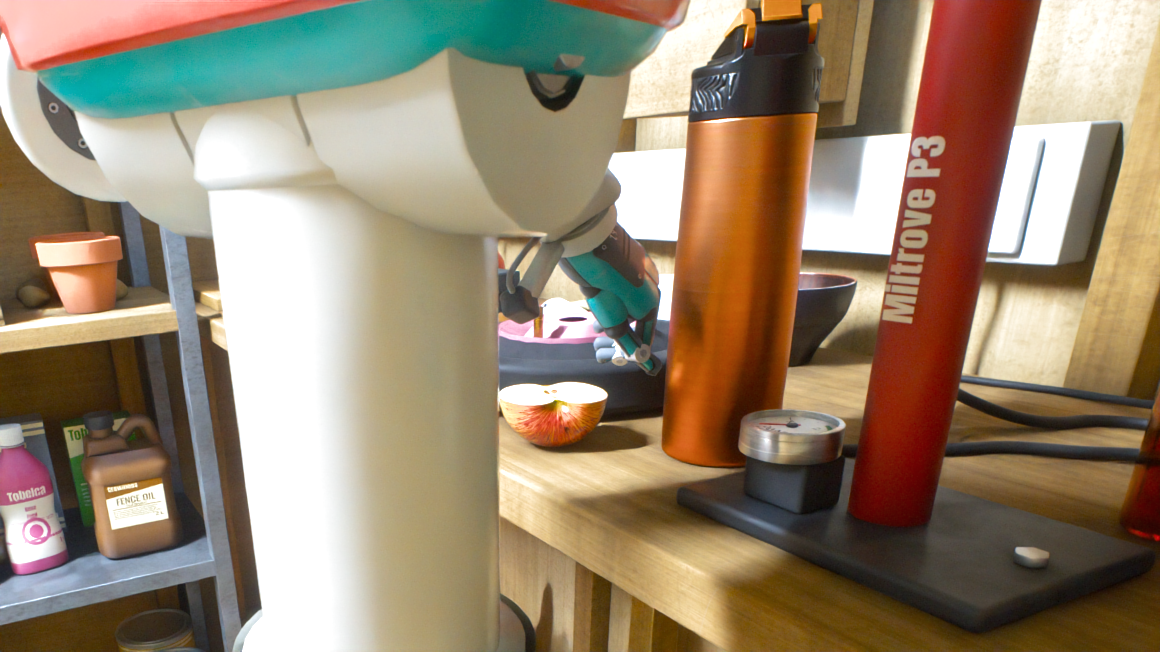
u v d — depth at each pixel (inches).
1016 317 28.73
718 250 19.91
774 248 19.64
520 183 8.59
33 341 46.82
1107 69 25.06
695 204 20.06
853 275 33.82
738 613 15.87
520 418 23.37
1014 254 26.97
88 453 53.73
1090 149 24.82
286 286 9.61
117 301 54.72
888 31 30.56
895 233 15.44
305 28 7.53
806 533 16.80
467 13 7.01
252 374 10.44
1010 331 29.00
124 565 55.65
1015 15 13.31
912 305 15.32
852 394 27.39
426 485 10.54
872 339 33.67
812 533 16.78
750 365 20.65
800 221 19.76
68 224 60.98
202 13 7.83
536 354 27.48
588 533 19.73
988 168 14.20
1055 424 22.80
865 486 16.96
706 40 28.97
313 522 10.75
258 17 7.65
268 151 8.92
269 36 7.79
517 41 7.64
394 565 10.83
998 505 17.47
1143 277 24.09
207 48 8.28
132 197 11.11
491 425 11.10
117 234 62.48
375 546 10.72
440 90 7.49
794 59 18.14
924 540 16.18
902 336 15.60
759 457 17.54
